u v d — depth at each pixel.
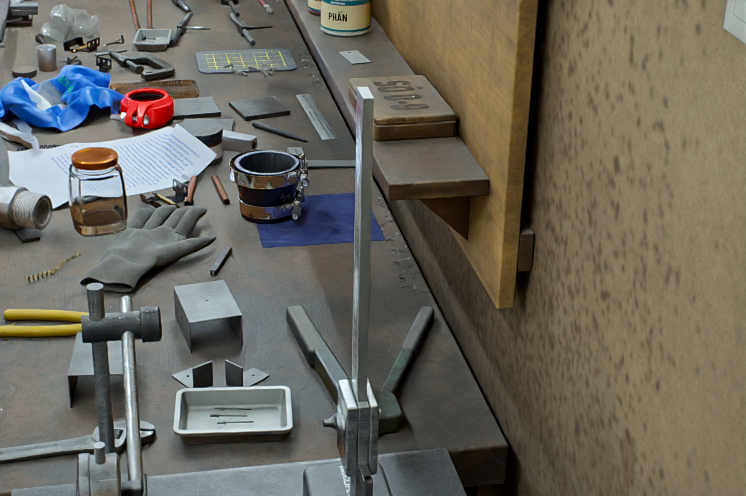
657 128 0.933
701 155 0.864
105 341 0.983
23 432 1.294
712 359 0.868
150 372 1.403
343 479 1.117
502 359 1.371
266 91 2.256
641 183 0.968
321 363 1.386
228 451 1.272
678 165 0.901
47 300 1.546
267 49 2.468
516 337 1.315
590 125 1.066
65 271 1.616
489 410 1.350
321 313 1.532
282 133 2.054
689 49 0.872
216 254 1.669
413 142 1.332
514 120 1.171
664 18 0.908
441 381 1.399
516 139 1.180
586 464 1.130
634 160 0.979
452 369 1.423
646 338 0.978
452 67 1.364
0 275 1.602
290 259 1.660
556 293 1.181
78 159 1.677
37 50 2.313
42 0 2.762
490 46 1.219
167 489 1.148
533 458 1.284
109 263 1.589
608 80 1.020
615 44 1.001
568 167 1.126
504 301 1.254
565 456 1.185
